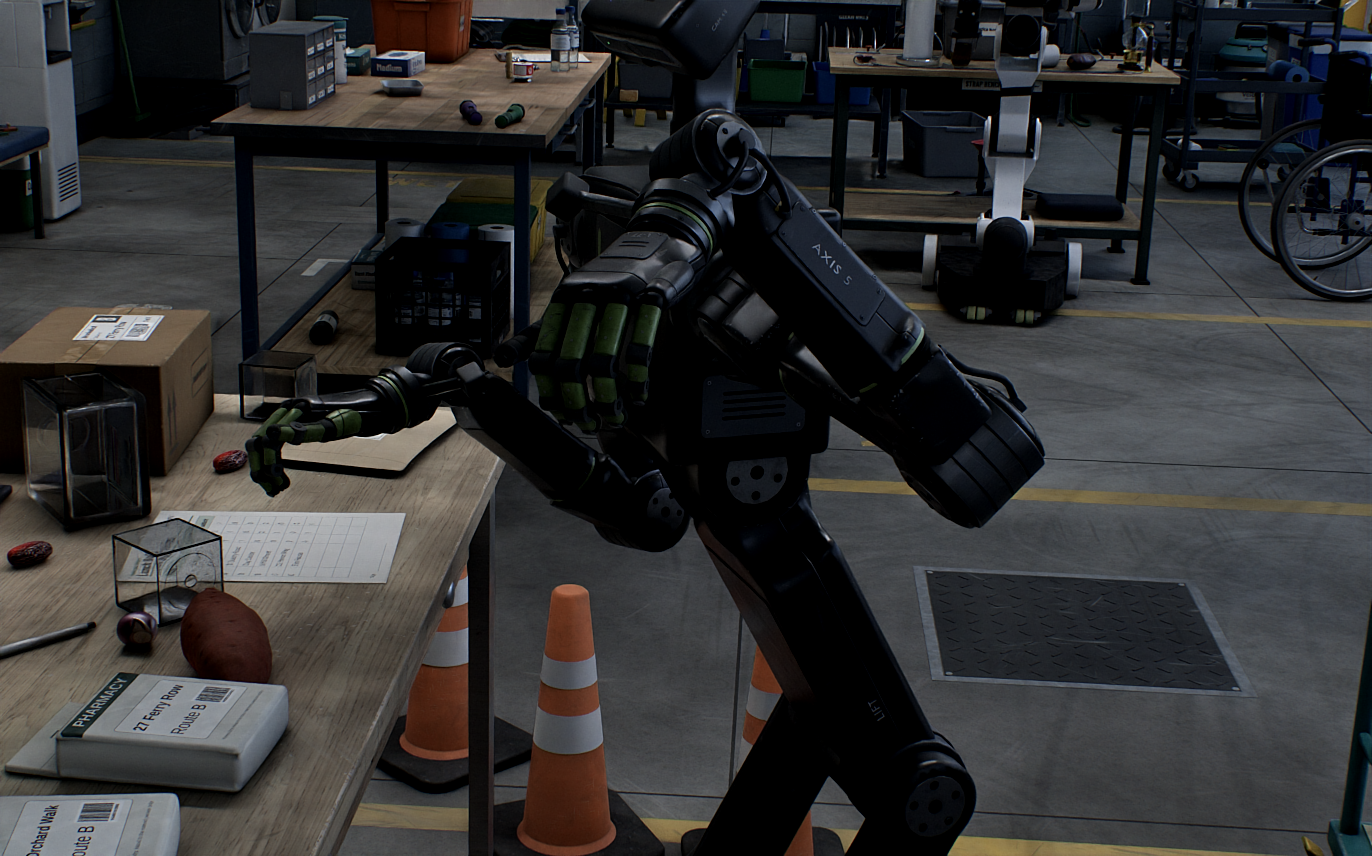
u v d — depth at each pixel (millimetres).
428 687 3543
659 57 1794
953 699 3913
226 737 1617
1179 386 6204
